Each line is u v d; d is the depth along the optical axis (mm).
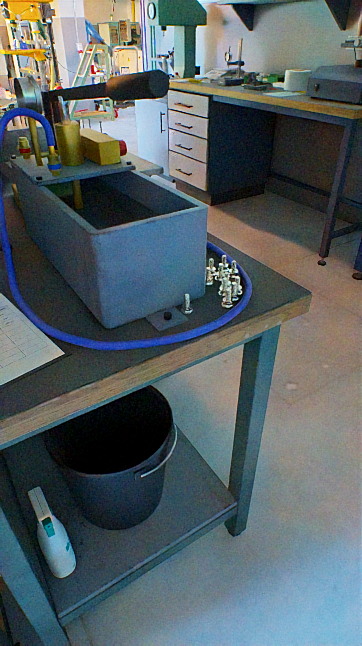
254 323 628
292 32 2849
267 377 789
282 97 2267
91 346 549
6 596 1020
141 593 1025
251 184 3363
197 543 1125
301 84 2481
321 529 1153
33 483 1058
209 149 2986
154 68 4421
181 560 1089
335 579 1046
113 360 539
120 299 573
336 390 1598
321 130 2912
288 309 659
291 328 1932
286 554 1099
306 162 3116
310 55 2790
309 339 1862
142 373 547
